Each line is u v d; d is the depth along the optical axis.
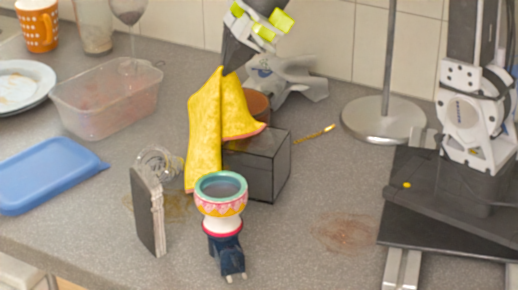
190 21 1.485
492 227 0.947
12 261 1.074
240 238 1.025
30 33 1.475
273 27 0.983
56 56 1.490
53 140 1.209
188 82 1.390
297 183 1.128
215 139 1.065
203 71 1.425
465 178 0.950
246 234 1.032
